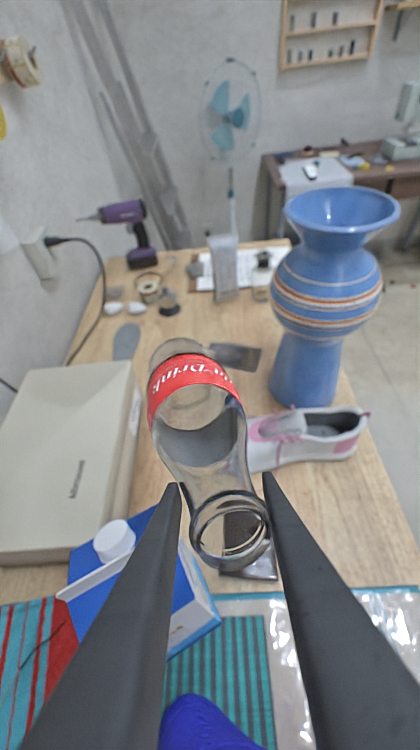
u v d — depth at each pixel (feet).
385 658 0.181
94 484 1.338
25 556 1.344
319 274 1.246
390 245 7.920
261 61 5.300
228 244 2.336
